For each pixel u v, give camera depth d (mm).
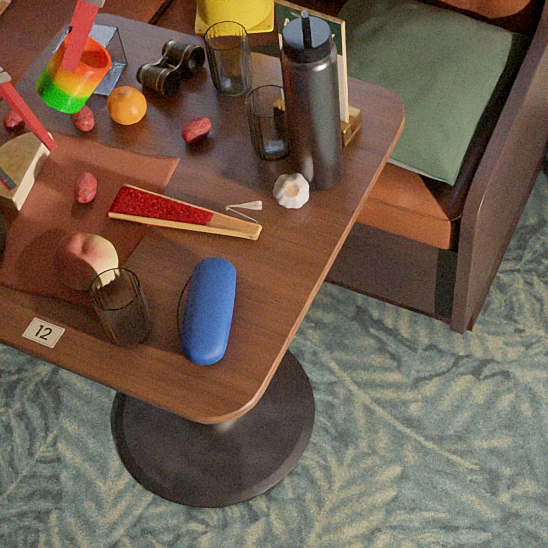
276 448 2010
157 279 1384
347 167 1467
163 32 1673
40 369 2192
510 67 1864
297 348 2160
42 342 1343
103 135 1551
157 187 1479
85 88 1347
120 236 1433
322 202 1434
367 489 1962
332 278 2137
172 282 1379
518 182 2073
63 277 1341
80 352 1328
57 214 1468
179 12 2147
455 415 2034
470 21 1883
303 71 1254
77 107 1377
